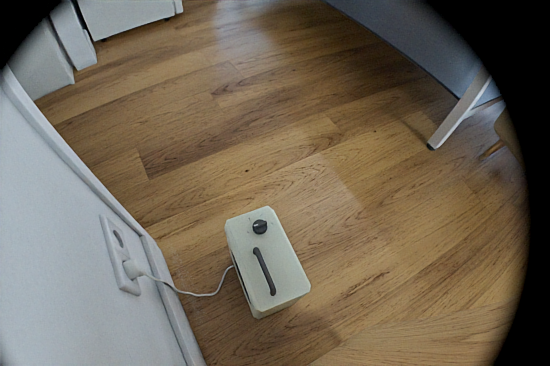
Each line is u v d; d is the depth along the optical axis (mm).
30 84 1100
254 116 1085
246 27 1440
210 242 833
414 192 905
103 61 1330
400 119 1074
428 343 272
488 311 235
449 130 873
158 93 1172
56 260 258
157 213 885
